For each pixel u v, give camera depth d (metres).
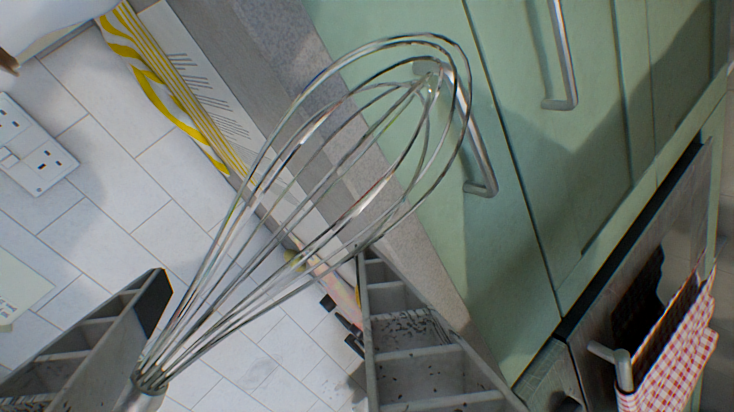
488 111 0.391
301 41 0.246
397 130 0.333
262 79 0.267
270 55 0.238
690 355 0.798
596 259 0.626
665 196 0.703
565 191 0.516
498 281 0.481
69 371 0.118
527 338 0.564
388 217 0.131
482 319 0.483
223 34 0.260
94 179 0.712
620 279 0.646
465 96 0.312
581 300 0.642
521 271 0.505
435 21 0.326
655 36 0.548
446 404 0.088
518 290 0.514
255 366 1.016
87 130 0.687
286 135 0.317
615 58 0.515
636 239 0.672
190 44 0.329
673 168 0.736
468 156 0.391
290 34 0.241
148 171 0.759
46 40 0.547
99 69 0.674
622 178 0.620
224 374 0.971
